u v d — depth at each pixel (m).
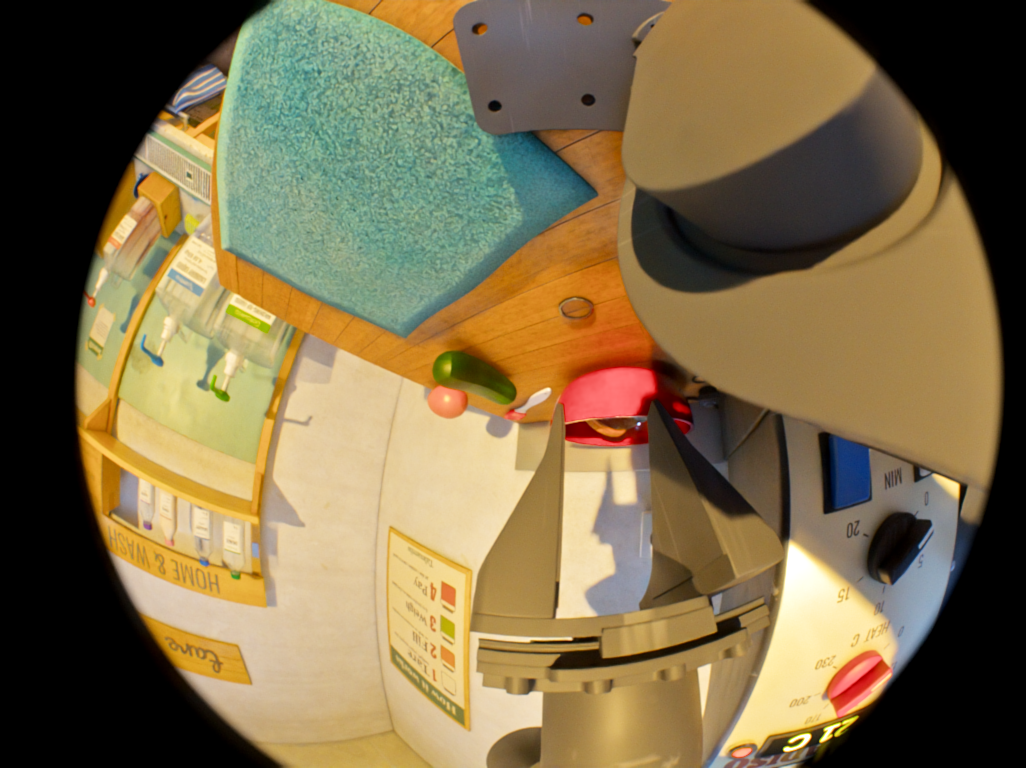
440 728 0.336
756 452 0.128
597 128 0.079
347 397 0.969
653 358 0.302
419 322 0.254
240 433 0.523
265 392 0.639
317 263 0.163
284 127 0.050
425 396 1.026
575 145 0.098
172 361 0.275
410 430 1.010
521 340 0.289
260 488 0.533
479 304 0.233
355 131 0.074
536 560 0.056
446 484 0.766
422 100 0.068
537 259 0.179
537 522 0.066
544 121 0.078
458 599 0.563
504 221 0.144
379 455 1.051
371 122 0.072
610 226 0.146
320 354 0.881
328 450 0.850
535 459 0.599
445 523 0.709
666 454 0.091
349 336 0.294
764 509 0.101
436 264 0.179
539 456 0.596
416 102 0.068
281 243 0.132
